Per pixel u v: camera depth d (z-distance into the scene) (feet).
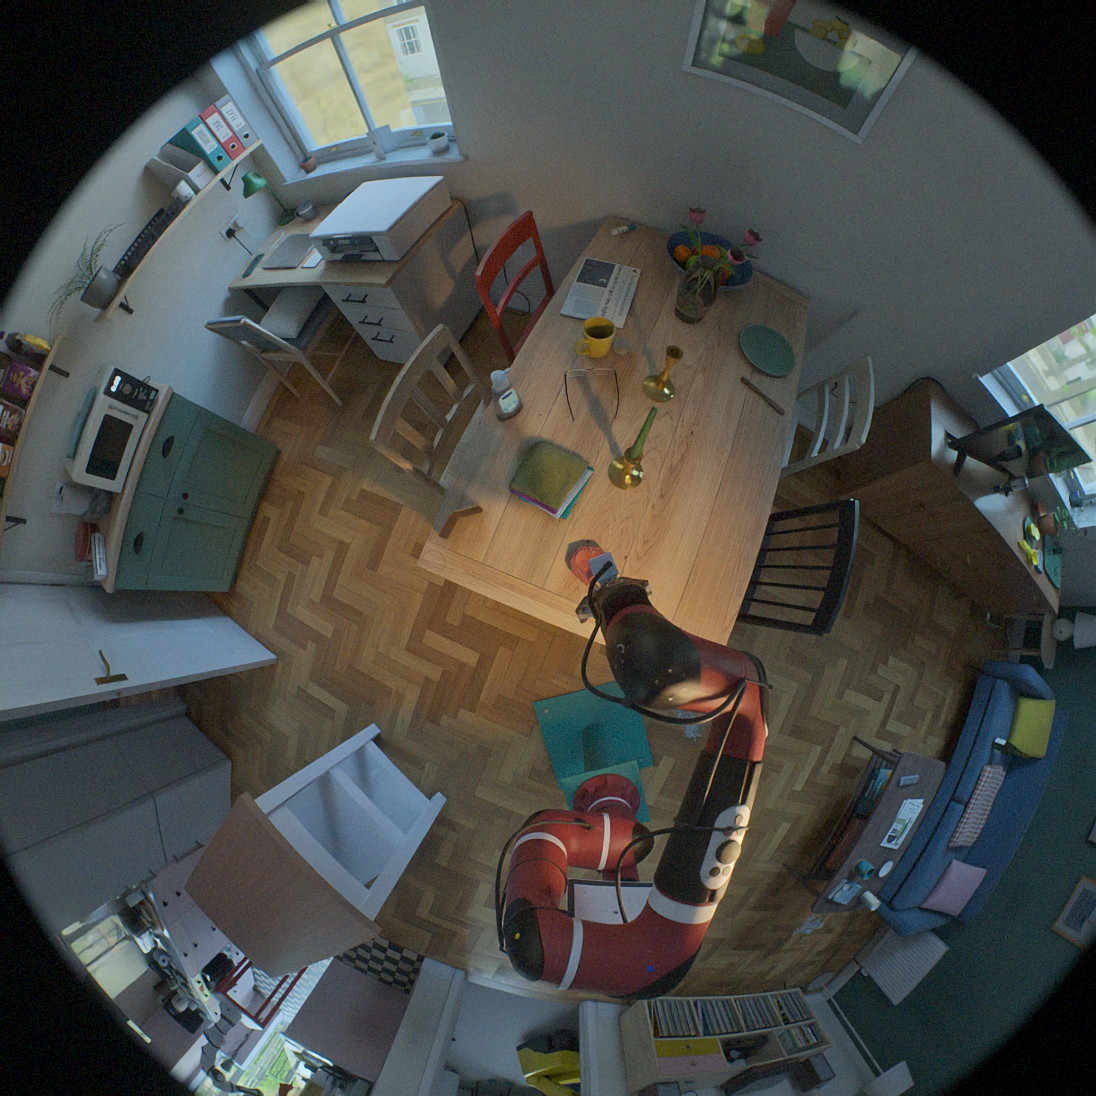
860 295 2.549
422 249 3.171
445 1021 3.492
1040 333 1.075
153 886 2.200
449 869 5.122
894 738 5.244
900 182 1.034
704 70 0.869
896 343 2.805
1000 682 4.045
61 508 1.593
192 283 2.404
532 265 3.262
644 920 1.058
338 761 3.910
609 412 2.904
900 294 2.175
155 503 2.929
